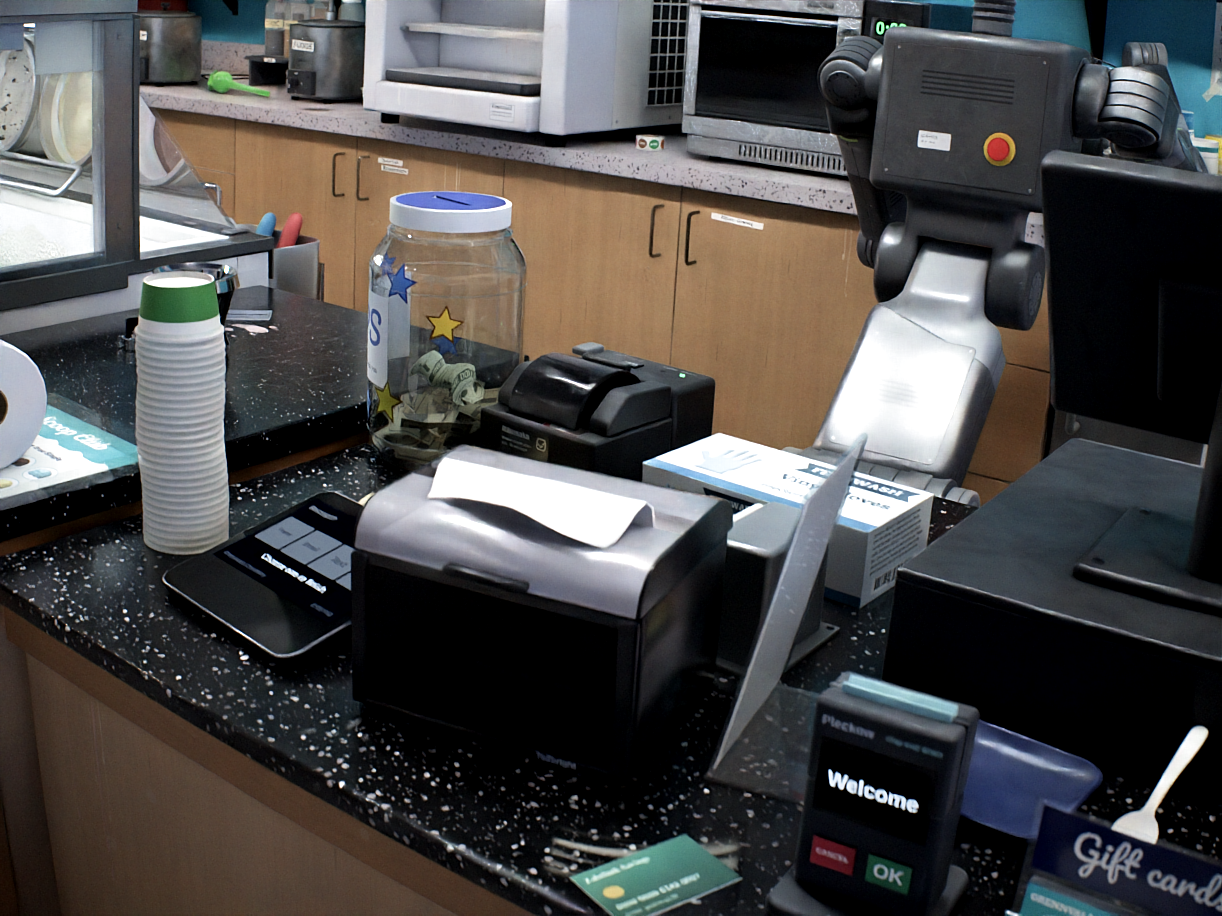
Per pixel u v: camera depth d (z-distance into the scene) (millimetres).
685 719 974
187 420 1160
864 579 1159
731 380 2856
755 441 2845
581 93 2984
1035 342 2456
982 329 1992
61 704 1165
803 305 2729
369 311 1425
